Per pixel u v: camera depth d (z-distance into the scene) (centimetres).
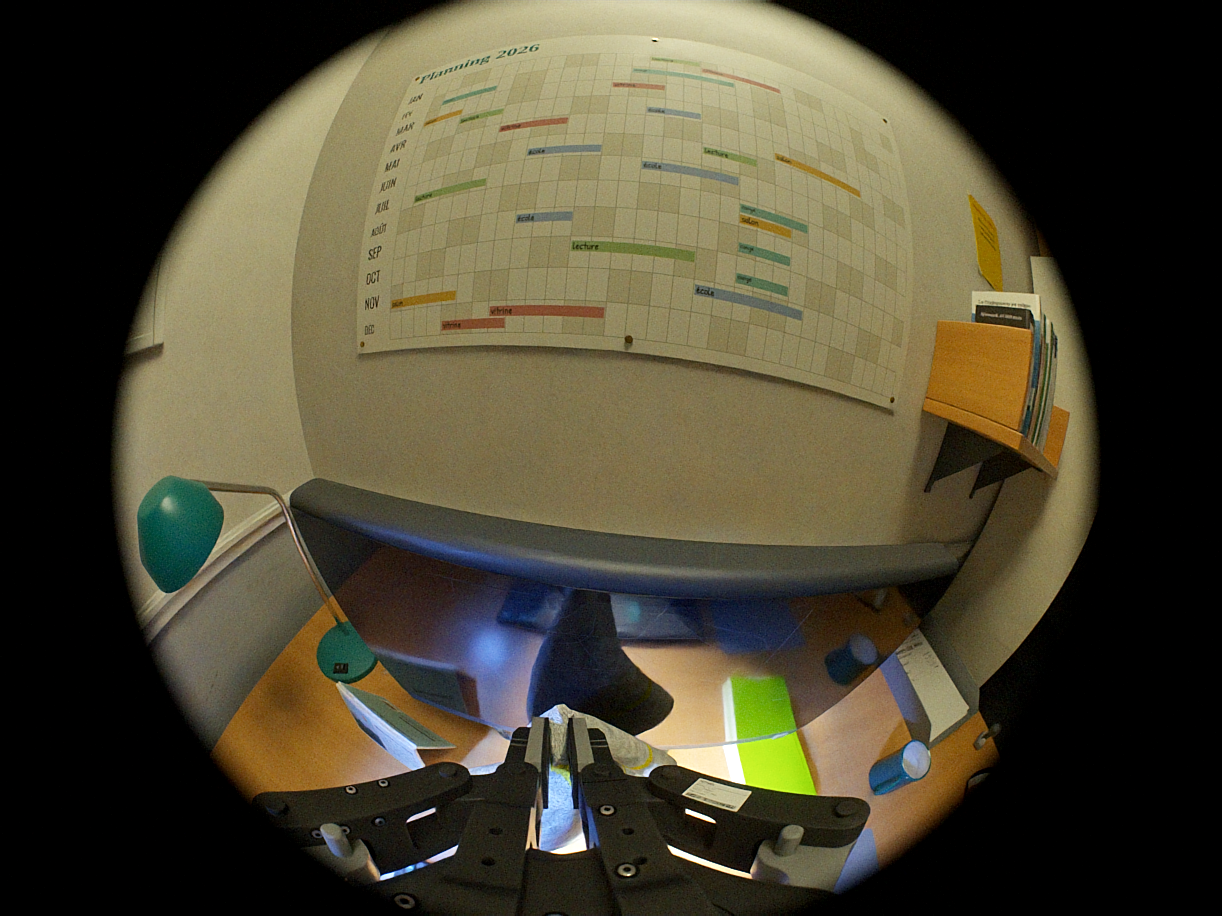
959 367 20.5
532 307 30.5
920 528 38.0
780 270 26.0
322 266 27.5
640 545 13.9
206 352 14.2
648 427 35.6
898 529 38.4
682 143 20.3
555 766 7.0
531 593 12.5
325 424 39.4
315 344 33.3
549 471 39.0
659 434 35.8
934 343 24.9
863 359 28.4
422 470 40.9
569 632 13.5
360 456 41.2
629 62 13.5
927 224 16.6
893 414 30.8
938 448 31.3
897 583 11.4
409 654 18.1
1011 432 12.1
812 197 20.8
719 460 36.5
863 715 27.4
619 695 16.5
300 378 36.0
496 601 13.1
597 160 22.3
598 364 33.1
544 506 41.3
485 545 12.8
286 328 30.7
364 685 29.9
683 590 12.0
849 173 17.3
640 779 5.1
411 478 41.8
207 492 9.8
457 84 14.3
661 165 22.1
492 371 34.2
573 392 34.6
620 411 35.1
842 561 12.7
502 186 24.0
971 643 26.7
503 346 32.9
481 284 29.5
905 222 18.0
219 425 19.9
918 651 34.6
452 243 27.3
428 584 13.3
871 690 31.8
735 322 29.3
